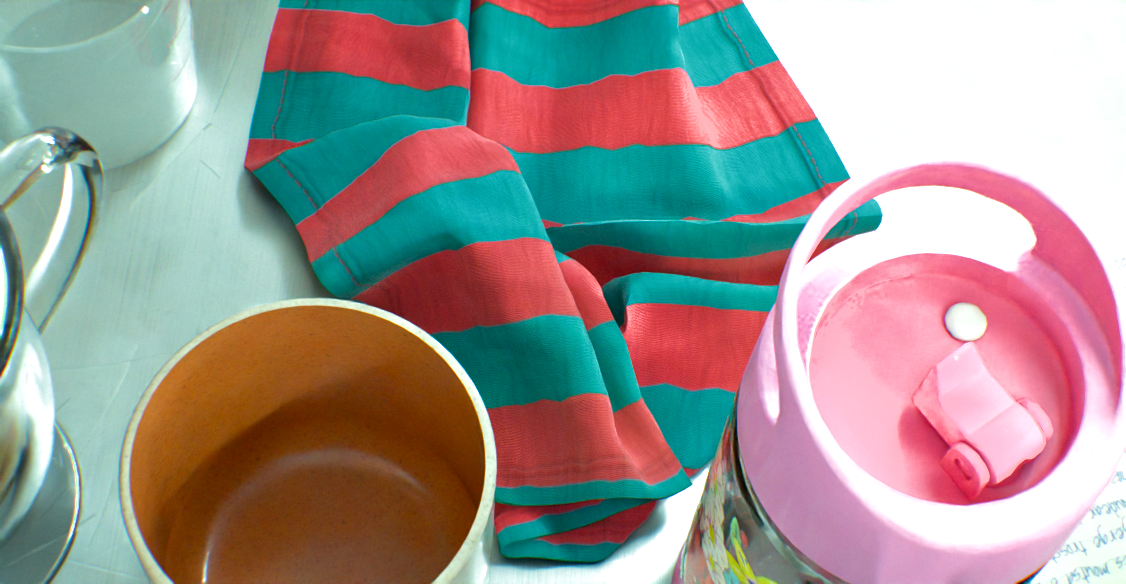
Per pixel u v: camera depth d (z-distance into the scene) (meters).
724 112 0.543
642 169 0.527
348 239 0.491
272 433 0.484
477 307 0.486
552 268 0.486
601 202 0.525
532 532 0.477
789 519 0.349
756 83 0.548
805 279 0.356
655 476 0.478
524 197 0.494
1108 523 0.495
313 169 0.512
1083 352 0.347
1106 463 0.338
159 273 0.512
